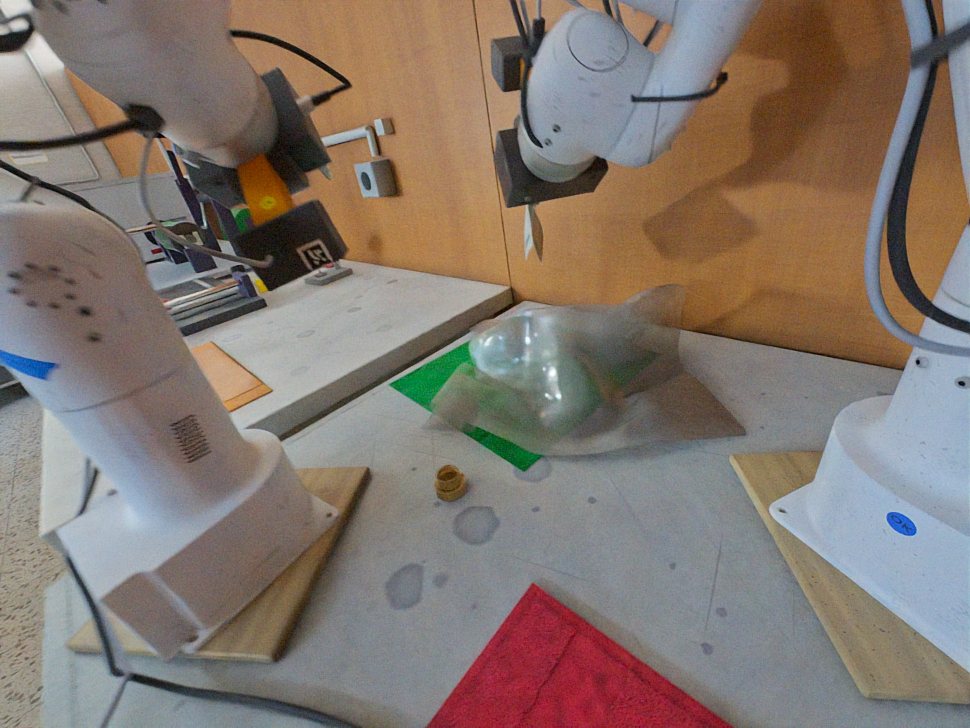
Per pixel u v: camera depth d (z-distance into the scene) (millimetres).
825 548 263
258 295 1019
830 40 366
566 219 639
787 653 230
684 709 212
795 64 388
